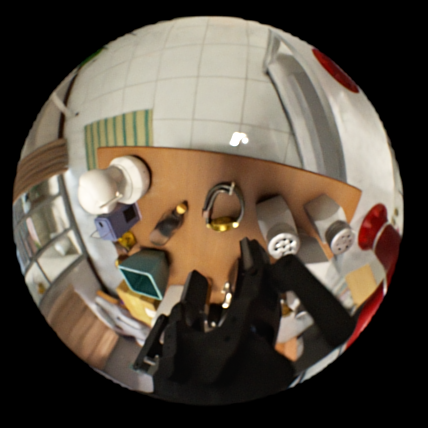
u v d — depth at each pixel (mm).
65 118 1016
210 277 345
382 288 117
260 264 79
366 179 297
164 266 314
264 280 71
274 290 73
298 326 1590
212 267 328
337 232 136
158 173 260
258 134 808
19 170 413
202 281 135
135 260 290
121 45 557
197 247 311
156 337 84
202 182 249
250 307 56
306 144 638
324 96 254
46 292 967
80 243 1810
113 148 258
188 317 98
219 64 652
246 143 849
